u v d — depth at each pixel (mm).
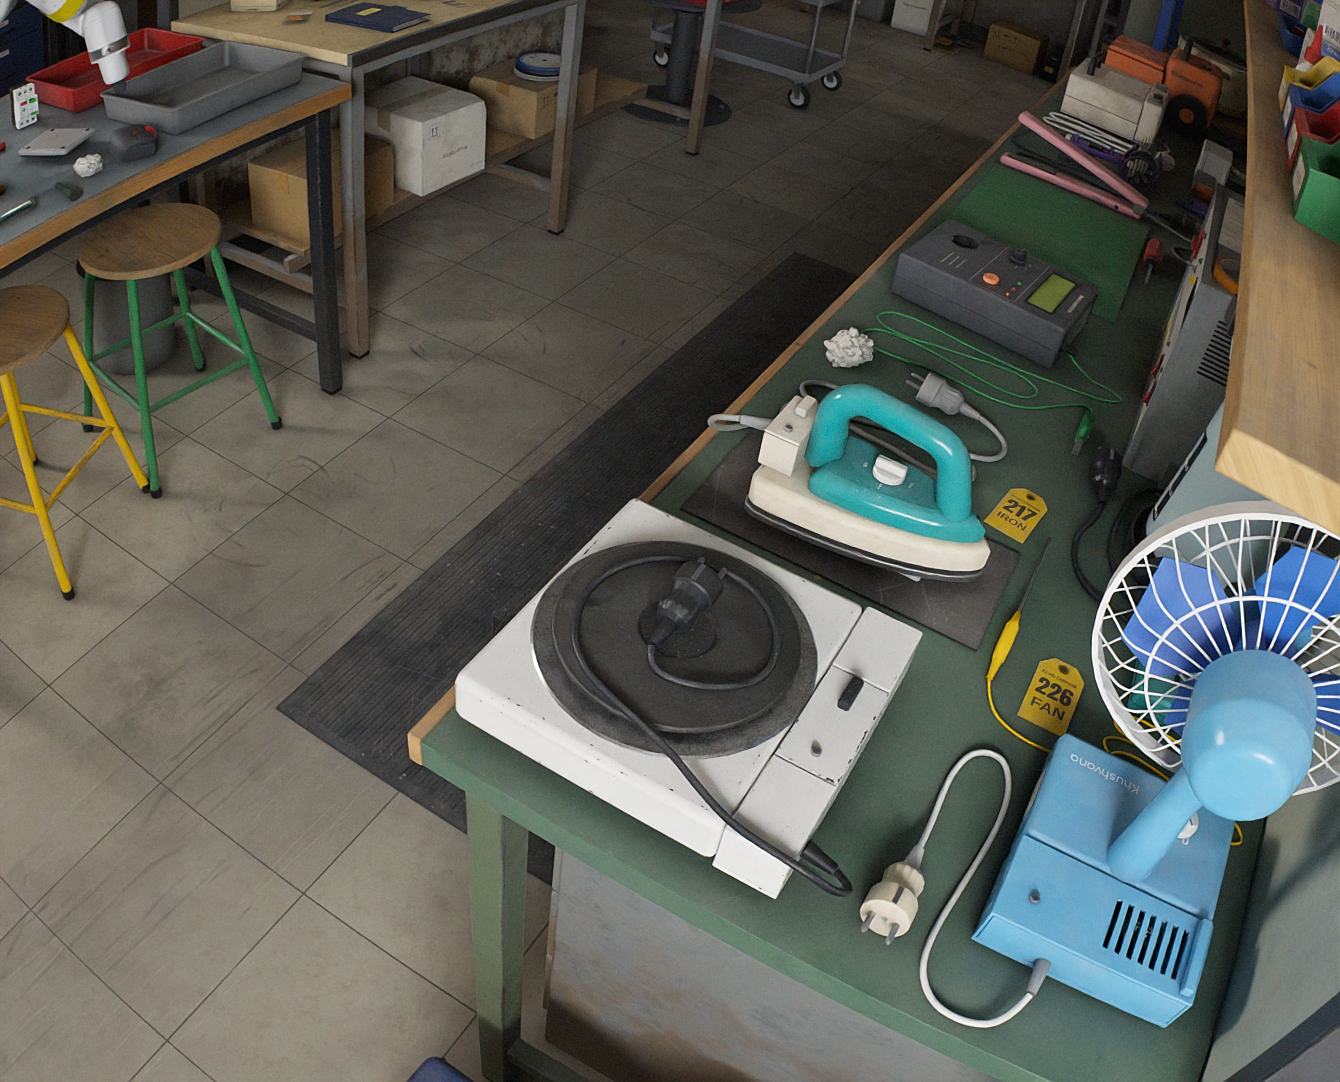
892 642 826
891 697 834
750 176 3611
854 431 1126
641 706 736
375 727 1781
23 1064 1221
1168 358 1113
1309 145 558
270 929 1486
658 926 1037
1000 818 782
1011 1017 664
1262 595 571
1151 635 638
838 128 4104
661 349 2724
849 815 778
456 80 3287
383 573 2047
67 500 2082
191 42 2015
